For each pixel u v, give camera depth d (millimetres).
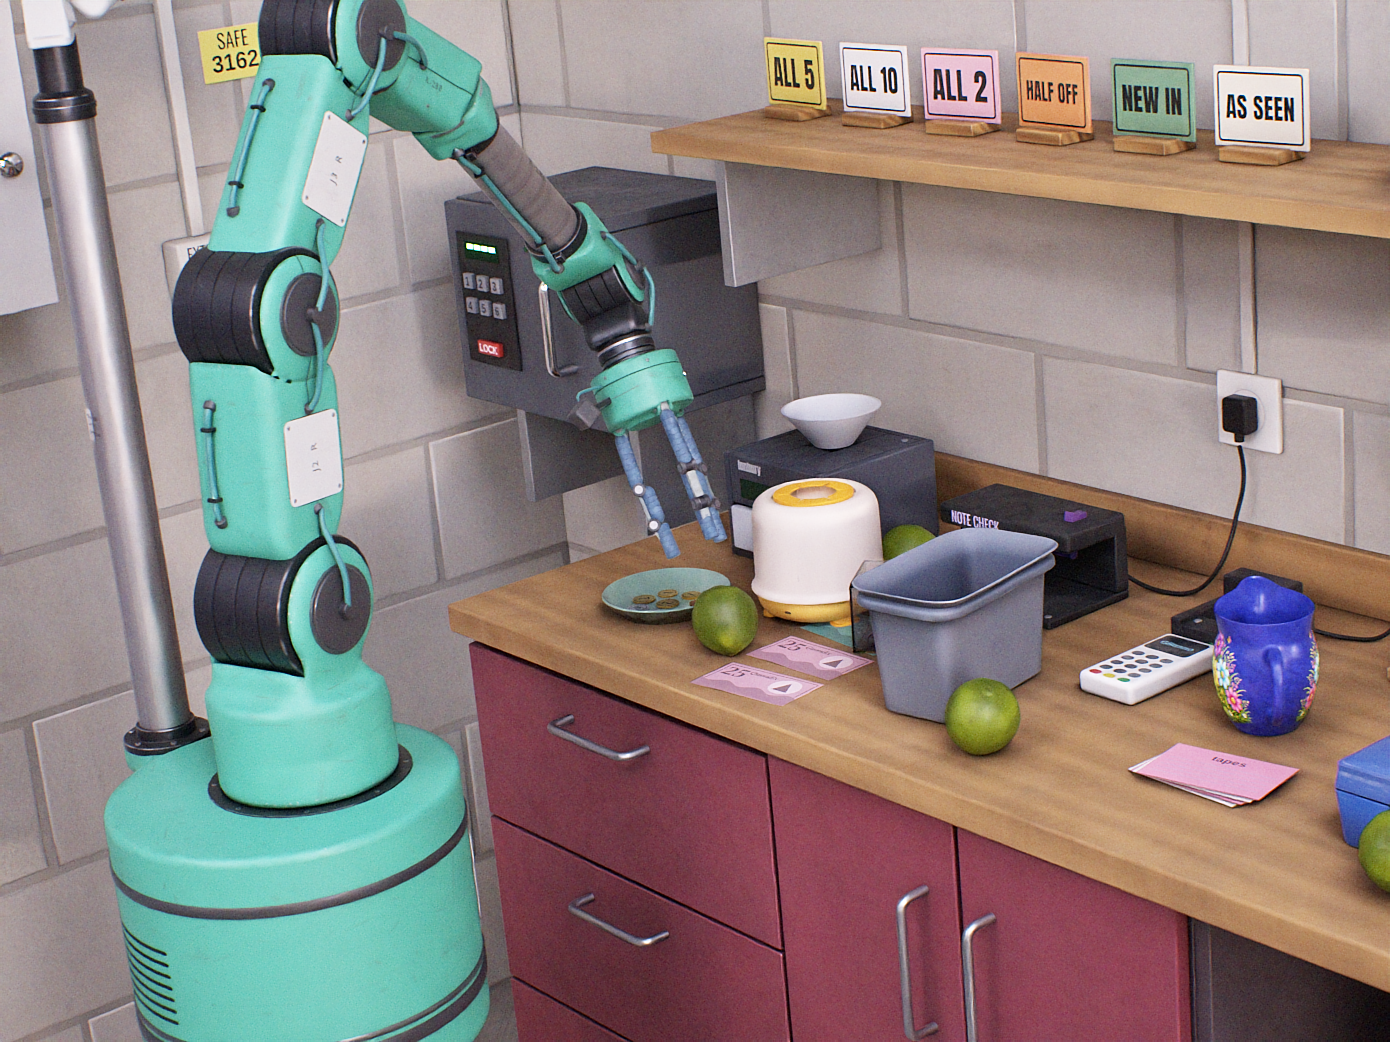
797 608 2786
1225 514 2826
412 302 3648
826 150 2781
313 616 2306
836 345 3277
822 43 3149
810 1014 2649
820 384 3323
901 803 2412
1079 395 2957
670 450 3363
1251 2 2614
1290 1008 2278
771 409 3418
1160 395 2856
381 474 3669
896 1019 2533
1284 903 2077
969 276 3050
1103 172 2511
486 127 2503
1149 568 2889
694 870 2751
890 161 2702
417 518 3723
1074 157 2605
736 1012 2759
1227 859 2164
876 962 2534
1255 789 2271
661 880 2809
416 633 3758
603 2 3477
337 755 2343
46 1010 3480
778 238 3045
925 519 3020
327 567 2321
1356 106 2544
